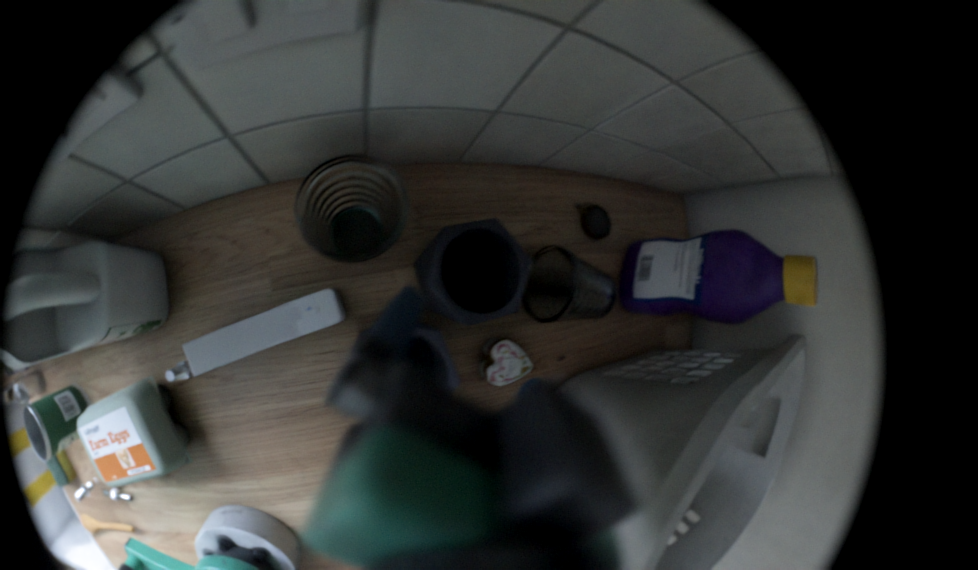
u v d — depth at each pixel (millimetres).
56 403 136
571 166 293
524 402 59
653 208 358
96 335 126
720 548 241
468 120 189
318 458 300
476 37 95
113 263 134
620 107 154
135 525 239
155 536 251
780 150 116
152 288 192
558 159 274
